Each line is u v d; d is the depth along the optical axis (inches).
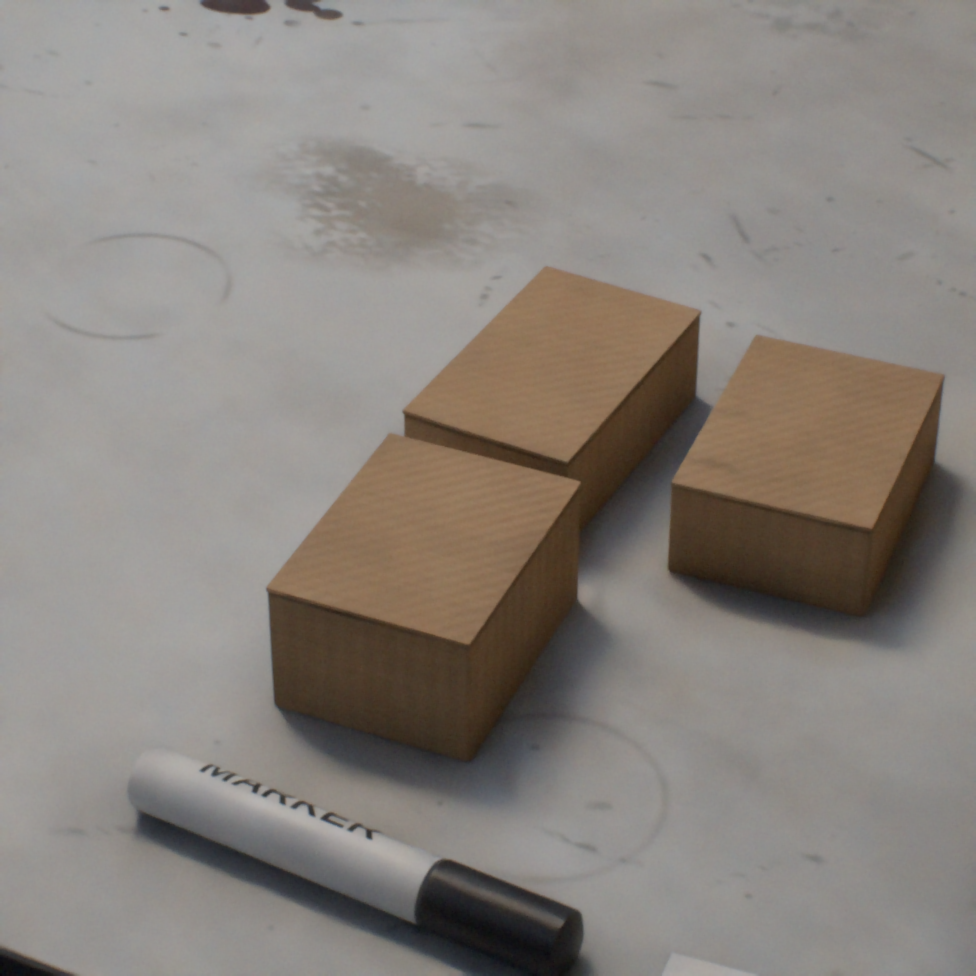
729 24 47.81
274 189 43.44
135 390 39.11
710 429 36.00
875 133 44.86
